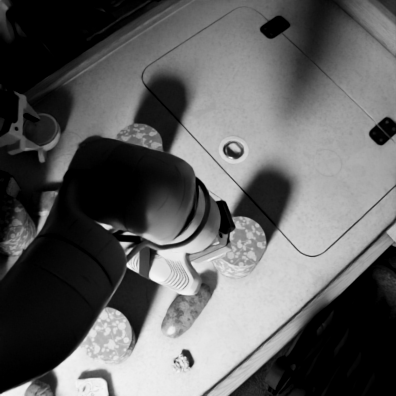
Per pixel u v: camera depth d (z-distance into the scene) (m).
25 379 0.332
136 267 0.602
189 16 1.080
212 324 0.870
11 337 0.321
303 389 0.730
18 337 0.323
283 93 1.023
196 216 0.526
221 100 1.013
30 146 0.801
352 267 0.889
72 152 0.967
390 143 0.995
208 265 0.904
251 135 0.990
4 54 1.664
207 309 0.879
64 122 0.988
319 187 0.959
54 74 1.000
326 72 1.044
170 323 0.838
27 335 0.327
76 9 1.138
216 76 1.031
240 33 1.069
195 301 0.848
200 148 0.977
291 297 0.889
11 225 0.832
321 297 0.870
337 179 0.965
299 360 0.817
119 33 1.036
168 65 1.037
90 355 0.768
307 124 1.002
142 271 0.598
